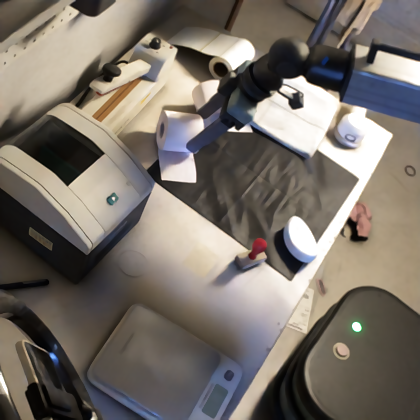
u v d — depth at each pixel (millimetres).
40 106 1380
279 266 1299
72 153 1284
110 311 1189
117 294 1209
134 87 1414
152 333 1148
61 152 1304
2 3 727
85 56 1421
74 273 1179
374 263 2308
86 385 1107
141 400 1079
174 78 1539
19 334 1137
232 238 1318
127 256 1256
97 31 1392
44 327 789
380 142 1547
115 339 1131
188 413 1079
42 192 1098
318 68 1115
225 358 1151
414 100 1084
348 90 1119
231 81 1234
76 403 744
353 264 2290
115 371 1099
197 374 1119
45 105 1400
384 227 2408
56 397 679
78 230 1102
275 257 1309
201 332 1195
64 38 1276
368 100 1118
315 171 1454
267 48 2850
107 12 1374
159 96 1498
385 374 1754
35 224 1163
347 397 1699
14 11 722
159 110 1474
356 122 1483
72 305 1183
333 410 1672
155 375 1107
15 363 1108
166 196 1347
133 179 1179
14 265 1207
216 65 1552
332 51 1114
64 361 803
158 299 1217
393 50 1064
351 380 1728
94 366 1099
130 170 1181
